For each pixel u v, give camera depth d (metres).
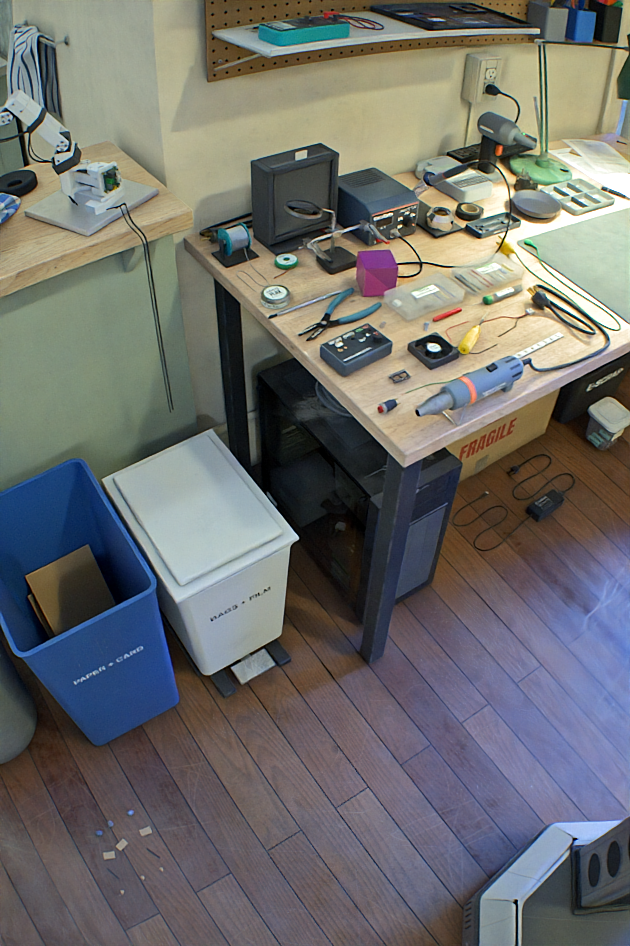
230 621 1.473
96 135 1.530
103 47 1.262
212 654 1.536
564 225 1.469
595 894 1.034
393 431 1.054
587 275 1.343
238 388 1.658
